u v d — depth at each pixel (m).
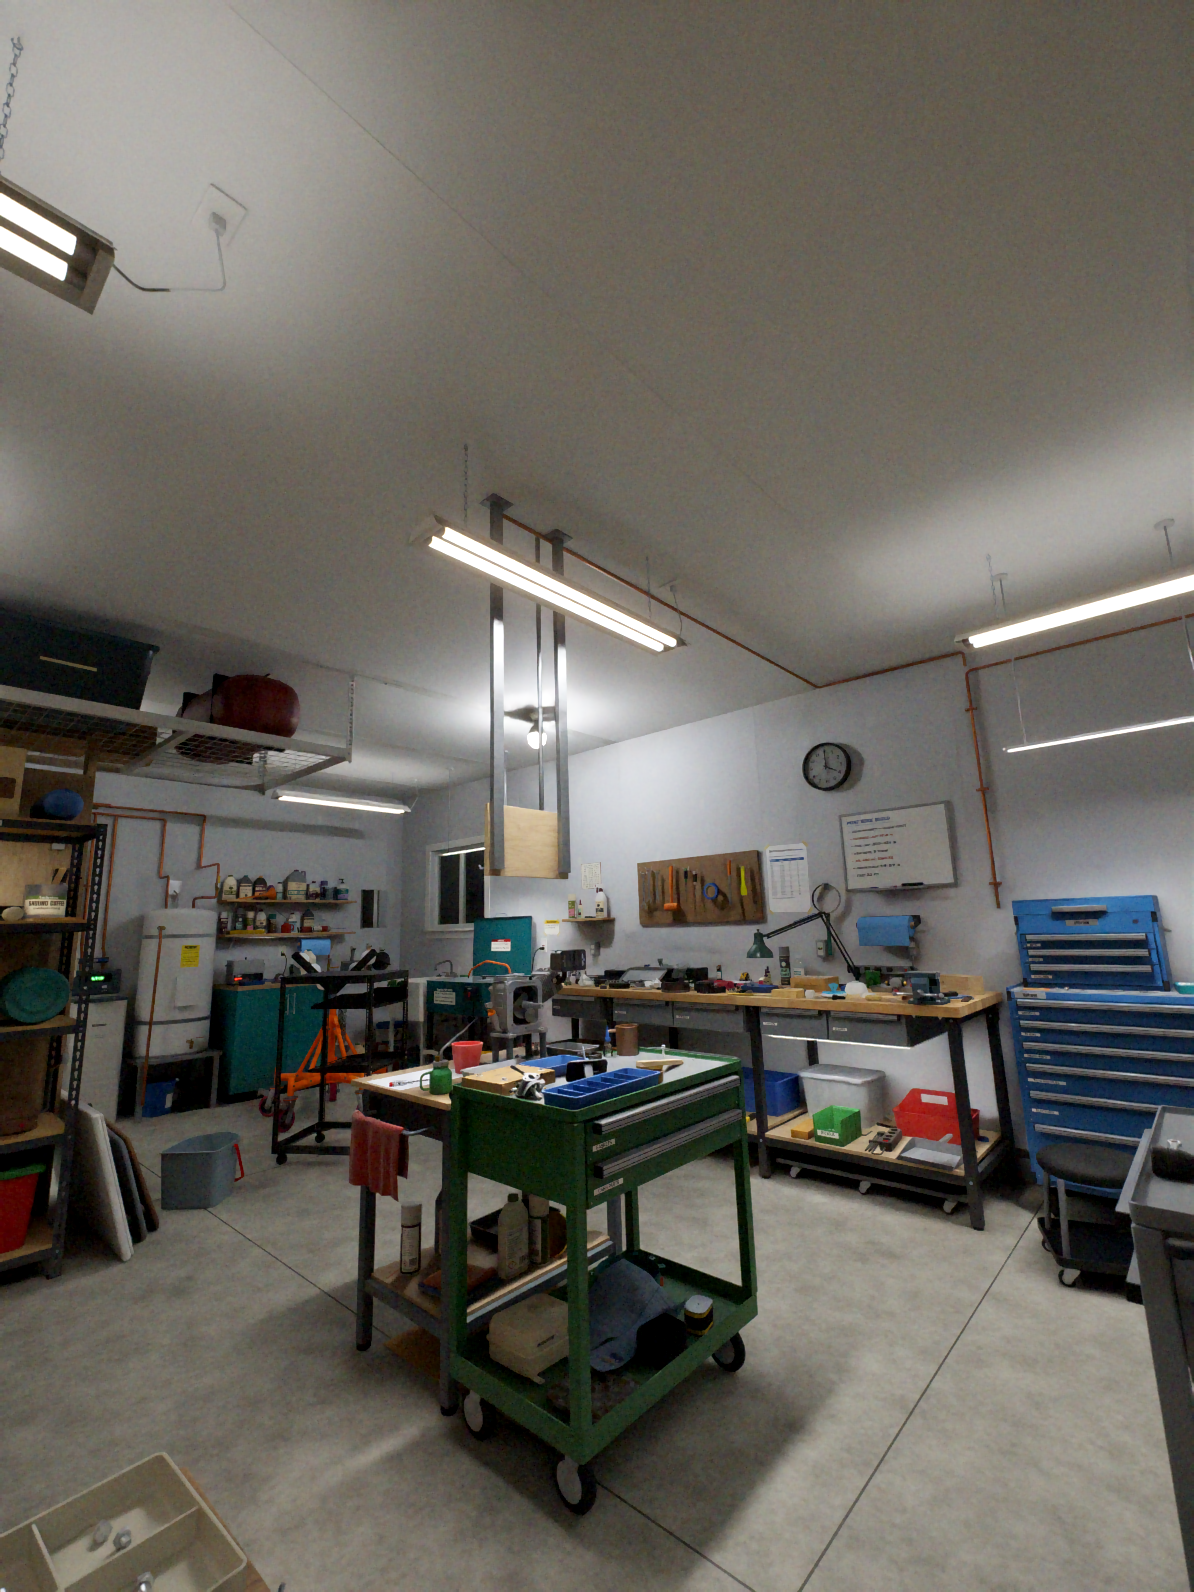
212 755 3.805
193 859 5.929
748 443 2.123
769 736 4.568
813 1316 2.240
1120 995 2.805
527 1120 1.721
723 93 1.228
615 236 1.476
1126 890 3.197
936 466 2.257
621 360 1.798
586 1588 1.338
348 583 2.893
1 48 1.137
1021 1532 1.432
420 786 6.908
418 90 1.210
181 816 5.909
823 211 1.437
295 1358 2.098
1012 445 2.167
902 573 2.947
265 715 3.515
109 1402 1.922
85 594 2.920
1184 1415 0.896
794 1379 1.933
